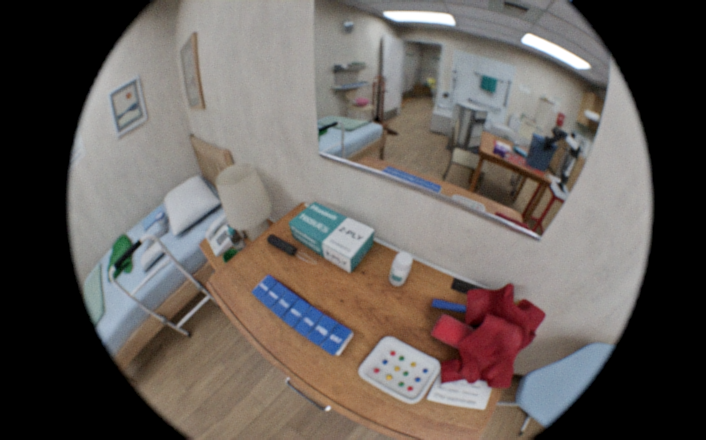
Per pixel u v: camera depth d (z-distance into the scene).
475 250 0.440
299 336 0.371
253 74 0.518
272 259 0.532
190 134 1.324
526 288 0.392
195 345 0.820
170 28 0.598
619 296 0.157
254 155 0.790
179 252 0.851
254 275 0.485
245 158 0.862
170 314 0.751
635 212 0.110
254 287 0.456
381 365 0.324
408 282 0.492
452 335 0.327
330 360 0.333
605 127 0.128
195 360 0.732
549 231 0.293
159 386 0.411
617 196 0.148
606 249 0.193
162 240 0.894
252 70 0.509
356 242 0.507
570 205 0.240
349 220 0.567
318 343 0.337
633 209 0.114
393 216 0.536
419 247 0.545
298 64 0.416
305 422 0.595
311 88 0.442
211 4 0.385
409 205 0.486
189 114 1.160
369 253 0.565
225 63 0.562
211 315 1.040
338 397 0.266
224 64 0.569
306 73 0.422
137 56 0.486
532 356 0.501
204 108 0.869
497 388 0.236
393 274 0.456
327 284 0.485
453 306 0.399
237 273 0.482
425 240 0.518
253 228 0.805
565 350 0.361
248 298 0.429
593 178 0.184
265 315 0.400
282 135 0.607
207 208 1.071
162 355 0.636
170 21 0.548
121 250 0.675
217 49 0.538
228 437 0.356
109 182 0.682
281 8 0.321
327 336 0.354
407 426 0.207
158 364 0.557
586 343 0.272
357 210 0.605
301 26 0.340
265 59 0.455
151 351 0.607
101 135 0.487
